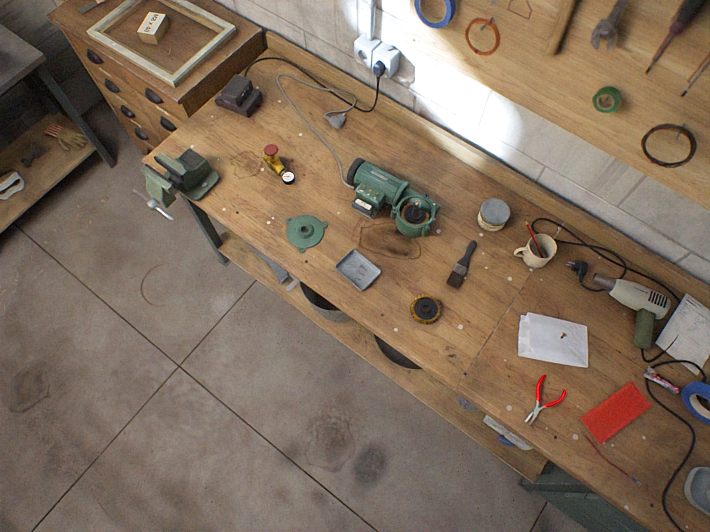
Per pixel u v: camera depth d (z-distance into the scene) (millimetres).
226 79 1902
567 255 1564
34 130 2599
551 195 1573
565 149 1452
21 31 2337
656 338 1455
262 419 2201
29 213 2621
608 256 1564
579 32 1123
